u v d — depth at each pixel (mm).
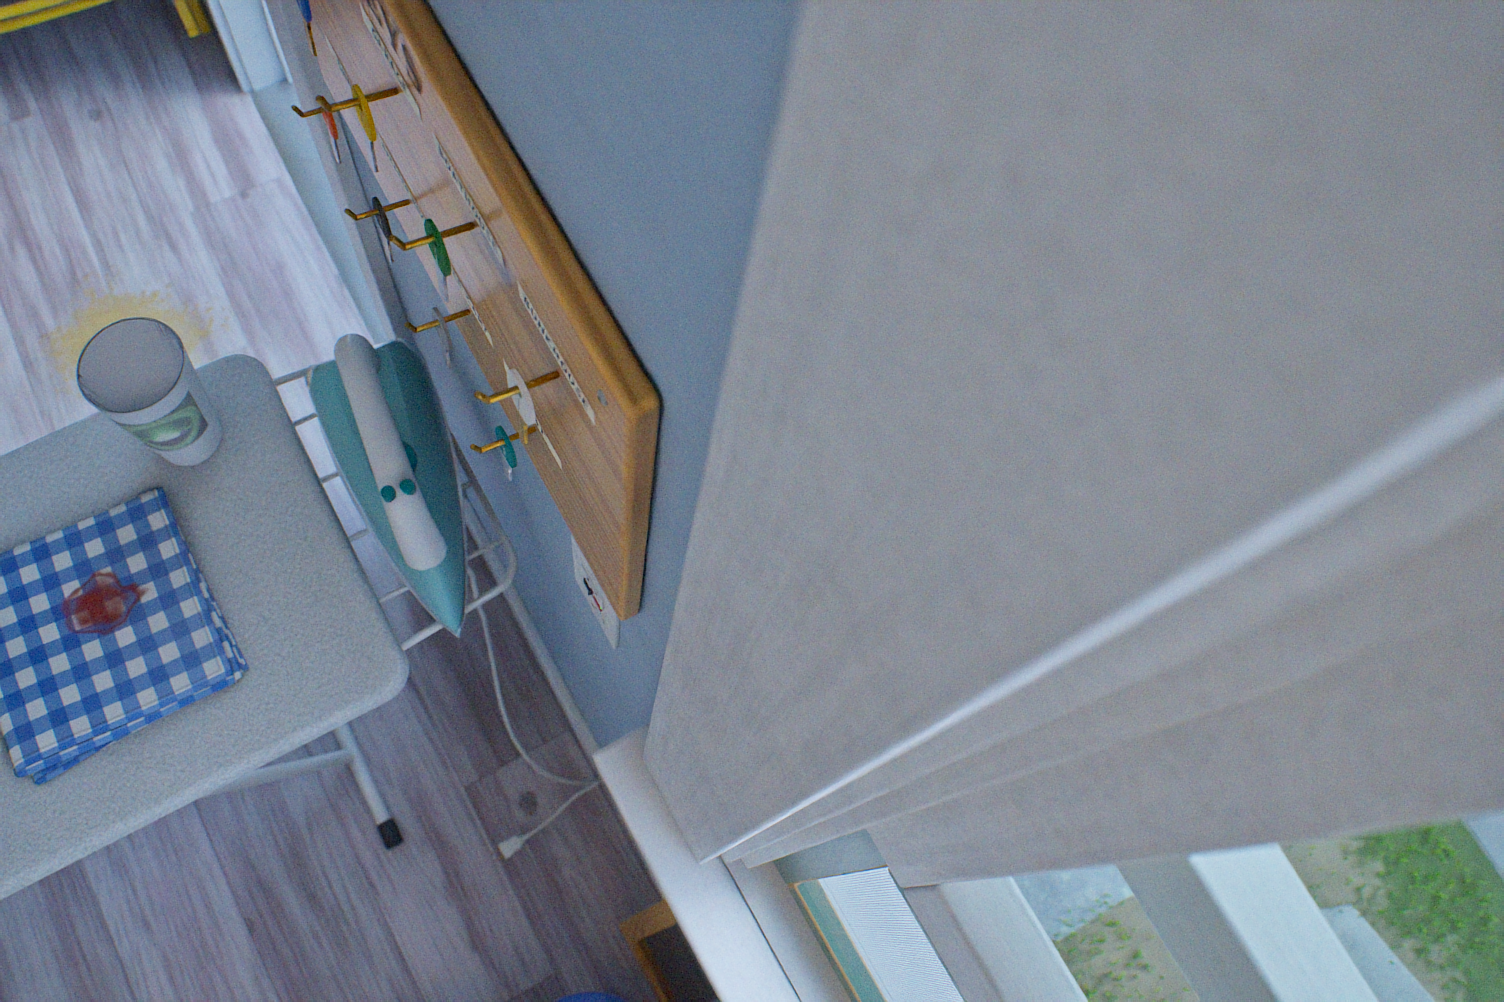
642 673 834
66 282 2007
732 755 509
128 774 920
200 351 1994
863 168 165
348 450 998
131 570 968
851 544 242
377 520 995
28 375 1933
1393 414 100
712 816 676
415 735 1804
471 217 506
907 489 203
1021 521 170
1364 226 94
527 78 380
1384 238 92
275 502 1023
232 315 2028
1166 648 186
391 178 702
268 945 1661
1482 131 80
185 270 2048
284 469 1035
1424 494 124
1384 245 93
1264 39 94
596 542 622
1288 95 94
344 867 1718
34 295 1989
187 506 1010
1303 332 105
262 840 1715
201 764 932
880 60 148
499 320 570
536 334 493
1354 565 139
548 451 628
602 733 1509
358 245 1168
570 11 311
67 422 1912
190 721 943
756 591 335
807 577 282
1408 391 97
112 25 2226
